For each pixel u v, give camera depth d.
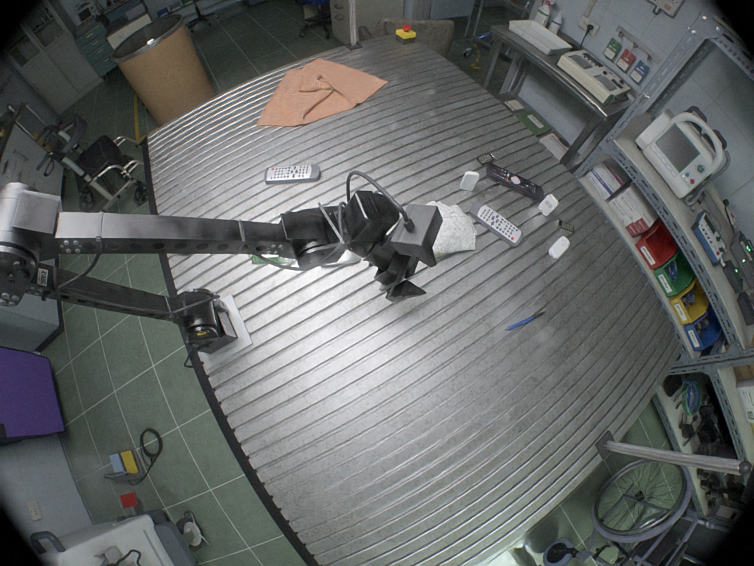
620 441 1.283
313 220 0.426
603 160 1.236
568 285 0.742
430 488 0.566
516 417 0.618
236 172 0.834
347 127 0.894
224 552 1.073
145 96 1.466
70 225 0.195
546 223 0.805
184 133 0.905
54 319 1.328
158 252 0.285
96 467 1.154
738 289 0.662
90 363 1.383
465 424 0.625
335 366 0.658
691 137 0.662
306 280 0.723
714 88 0.629
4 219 0.131
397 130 0.903
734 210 0.800
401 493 0.562
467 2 2.081
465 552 0.504
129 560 0.615
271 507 0.543
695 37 0.380
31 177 1.338
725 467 0.221
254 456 0.582
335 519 0.537
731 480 0.849
